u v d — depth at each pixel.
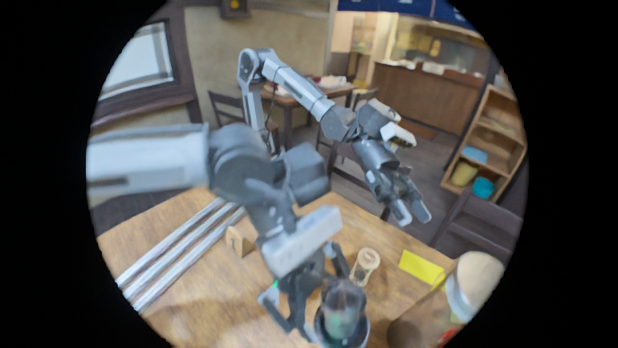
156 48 1.296
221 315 0.380
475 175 1.867
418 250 0.543
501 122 1.518
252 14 1.639
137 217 0.567
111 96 1.189
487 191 1.594
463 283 0.200
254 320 0.380
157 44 1.276
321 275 0.257
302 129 2.767
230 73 1.778
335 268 0.298
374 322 0.387
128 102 1.267
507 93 1.262
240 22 1.603
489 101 1.531
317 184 0.241
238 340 0.345
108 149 0.150
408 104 3.309
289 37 2.044
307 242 0.193
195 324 0.357
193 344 0.322
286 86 0.454
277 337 0.357
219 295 0.415
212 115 1.844
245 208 0.241
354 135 0.406
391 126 0.341
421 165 2.167
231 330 0.359
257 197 0.204
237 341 0.343
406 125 3.177
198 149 0.168
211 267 0.468
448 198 1.718
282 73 0.446
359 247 0.546
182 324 0.351
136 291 0.378
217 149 0.175
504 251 0.628
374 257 0.411
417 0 1.608
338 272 0.292
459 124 2.871
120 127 1.299
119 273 0.408
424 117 3.208
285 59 2.151
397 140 0.356
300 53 2.260
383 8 1.870
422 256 0.526
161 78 1.422
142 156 0.152
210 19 1.417
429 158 2.316
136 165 0.148
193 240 0.510
